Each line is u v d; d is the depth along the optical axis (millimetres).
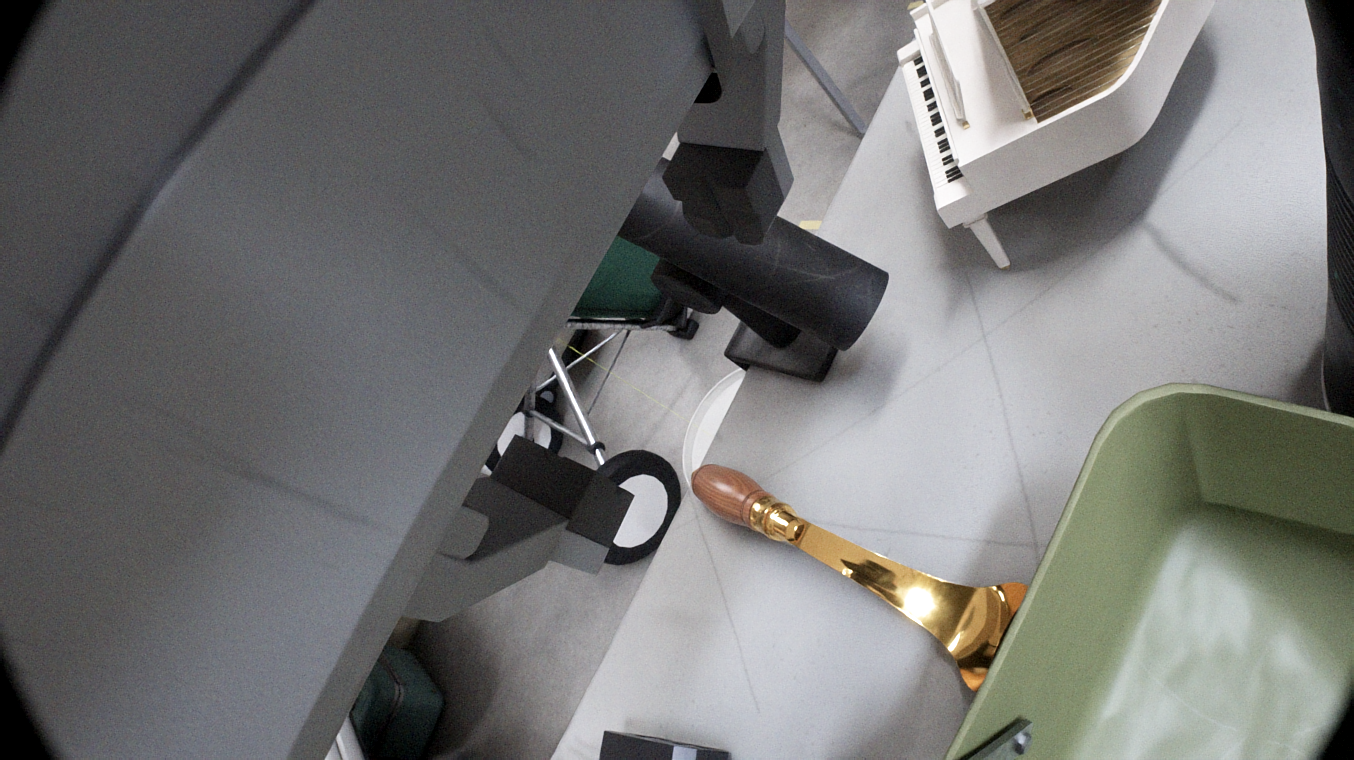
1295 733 158
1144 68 216
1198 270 244
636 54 65
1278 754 158
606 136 65
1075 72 245
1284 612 176
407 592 60
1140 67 214
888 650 264
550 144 59
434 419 56
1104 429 154
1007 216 320
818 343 357
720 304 325
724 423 391
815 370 349
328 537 50
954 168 276
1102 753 194
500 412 64
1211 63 274
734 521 320
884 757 244
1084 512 155
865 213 390
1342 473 134
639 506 1340
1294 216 224
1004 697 152
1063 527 151
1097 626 188
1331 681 156
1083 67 243
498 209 56
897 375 323
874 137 416
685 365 1656
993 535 257
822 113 1750
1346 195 114
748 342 396
